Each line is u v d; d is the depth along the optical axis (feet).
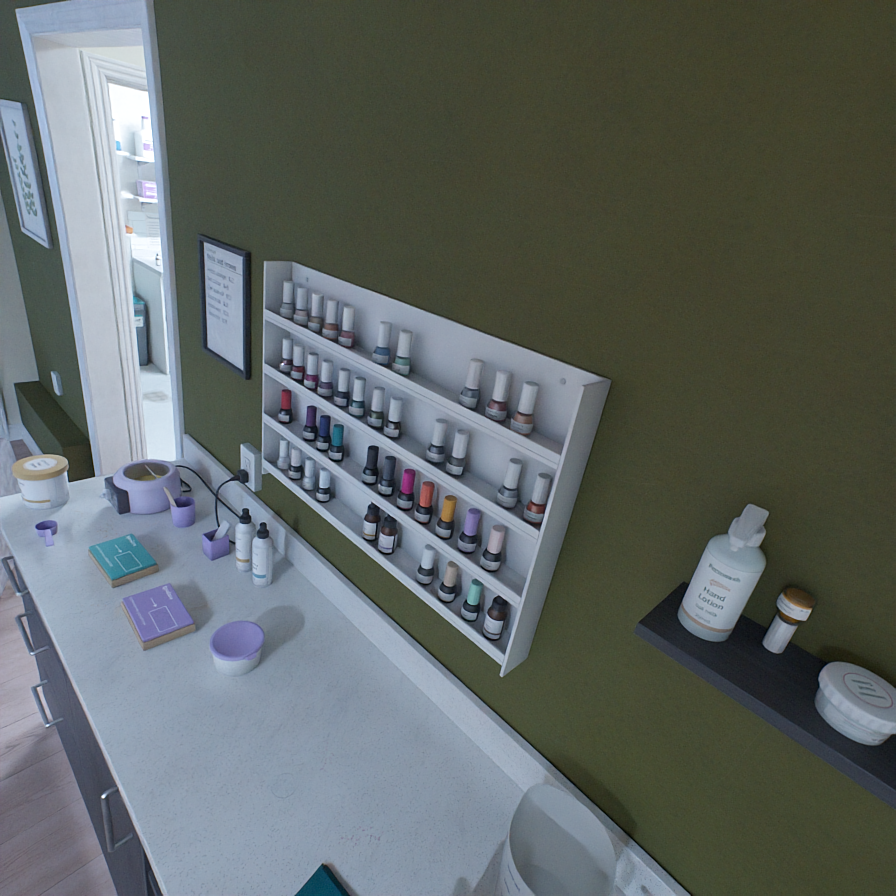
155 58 4.551
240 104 3.881
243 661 3.587
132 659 3.649
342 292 3.488
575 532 2.657
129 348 8.724
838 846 2.124
